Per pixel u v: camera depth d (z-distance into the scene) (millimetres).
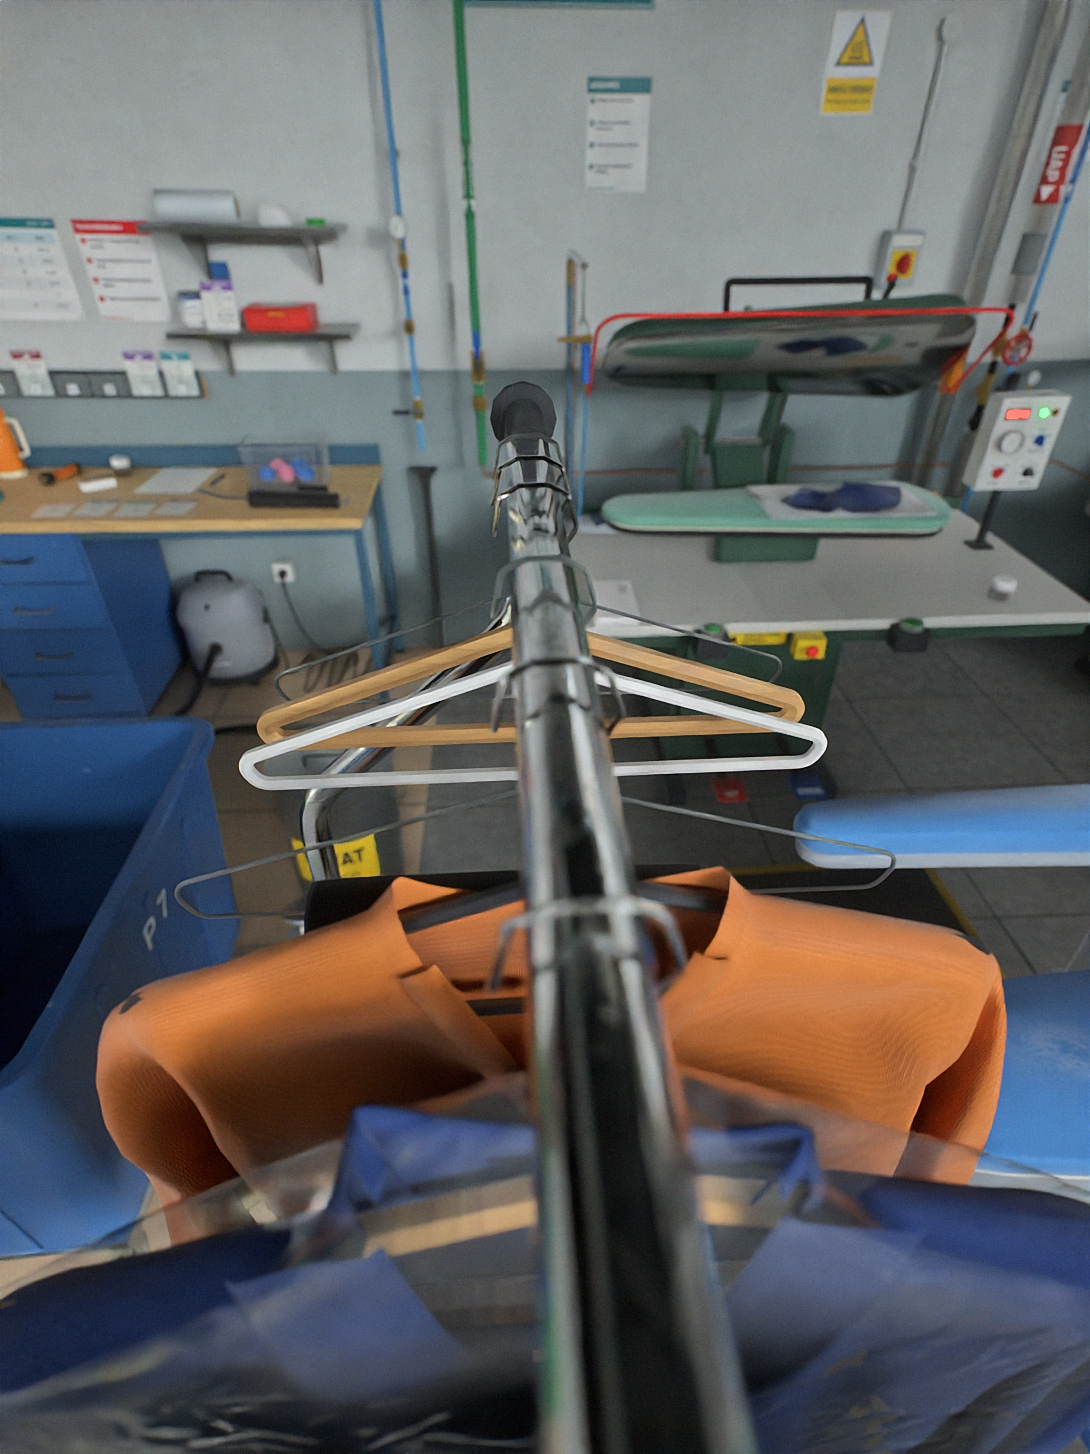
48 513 2688
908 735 3108
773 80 2573
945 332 2223
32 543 2712
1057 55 2493
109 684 3051
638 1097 149
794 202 2767
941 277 2935
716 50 2521
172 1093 404
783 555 2491
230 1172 446
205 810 1786
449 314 2895
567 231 2770
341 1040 374
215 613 3125
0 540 2699
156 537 2707
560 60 2509
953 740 3081
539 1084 158
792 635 2212
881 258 2854
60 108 2506
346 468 3136
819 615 2206
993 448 2392
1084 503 3495
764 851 2570
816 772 2815
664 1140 144
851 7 2487
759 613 2216
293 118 2550
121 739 1776
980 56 2578
